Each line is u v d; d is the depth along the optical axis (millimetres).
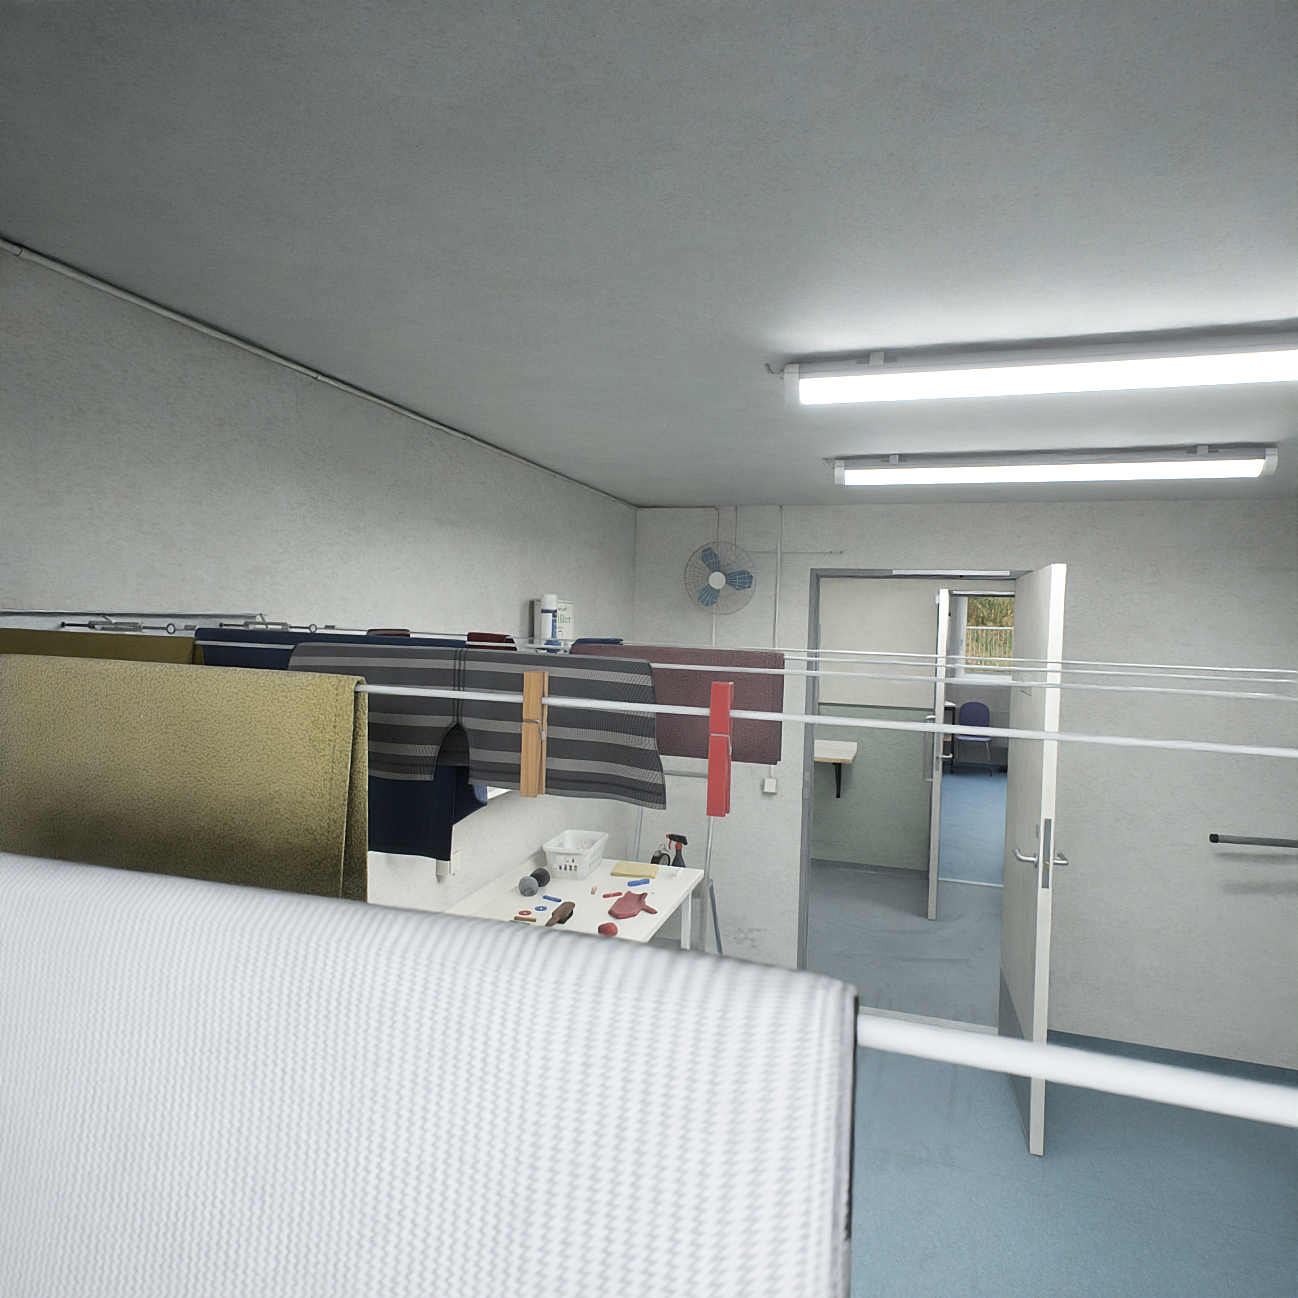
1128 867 3884
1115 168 1094
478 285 1528
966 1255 2648
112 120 1056
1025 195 1163
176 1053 142
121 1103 144
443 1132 129
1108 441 2650
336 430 2201
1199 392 2093
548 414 2486
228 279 1544
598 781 865
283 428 2023
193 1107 141
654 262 1406
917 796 6488
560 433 2740
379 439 2373
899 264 1390
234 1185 139
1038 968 3126
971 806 9157
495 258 1410
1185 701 3805
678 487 3792
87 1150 145
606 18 844
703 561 4226
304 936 138
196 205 1266
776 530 4288
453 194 1202
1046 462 2795
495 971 129
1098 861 3918
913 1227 2758
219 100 1004
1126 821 3881
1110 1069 109
